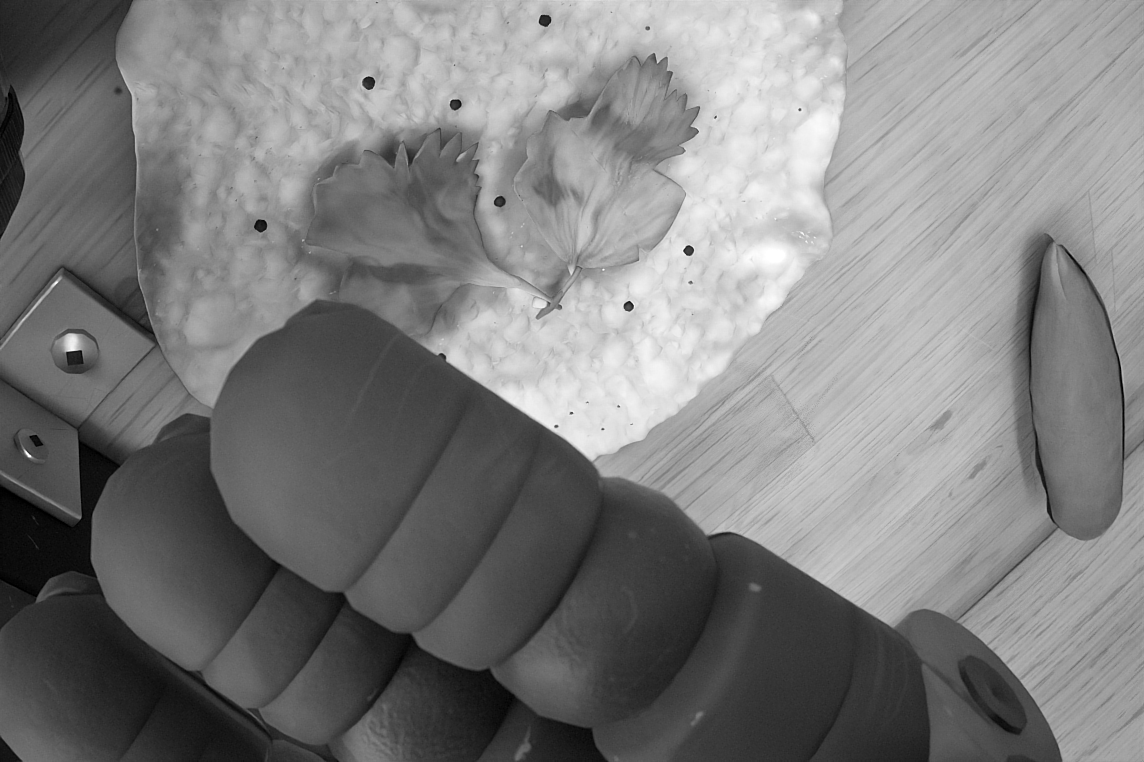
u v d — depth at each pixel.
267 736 0.063
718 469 0.243
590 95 0.156
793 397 0.240
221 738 0.058
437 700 0.056
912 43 0.185
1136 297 0.311
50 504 0.125
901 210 0.216
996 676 0.059
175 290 0.135
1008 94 0.210
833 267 0.216
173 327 0.137
